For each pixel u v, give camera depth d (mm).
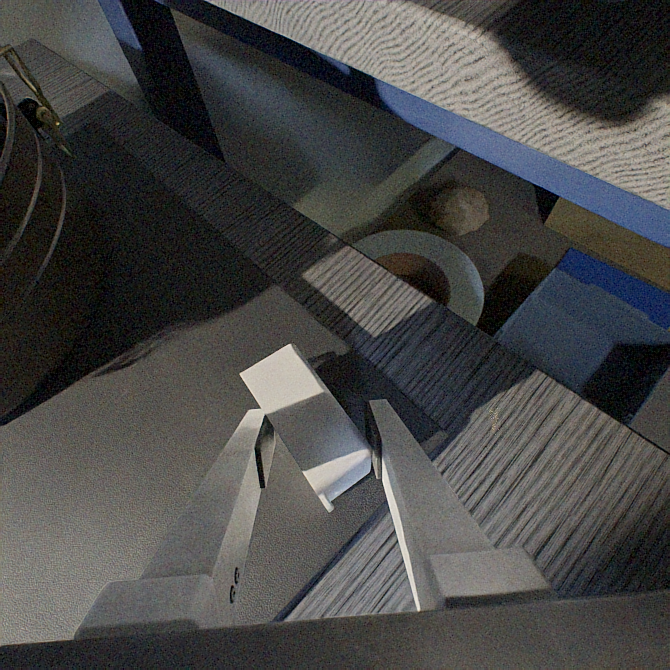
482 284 828
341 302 212
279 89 591
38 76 326
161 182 256
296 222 238
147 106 469
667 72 116
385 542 162
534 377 186
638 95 116
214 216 245
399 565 158
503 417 179
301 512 166
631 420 664
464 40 137
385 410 145
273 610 152
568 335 841
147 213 246
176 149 274
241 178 257
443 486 97
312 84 631
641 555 153
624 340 804
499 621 52
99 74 416
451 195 928
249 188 253
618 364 806
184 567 78
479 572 68
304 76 611
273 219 240
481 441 176
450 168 1074
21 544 170
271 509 168
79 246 201
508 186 1031
